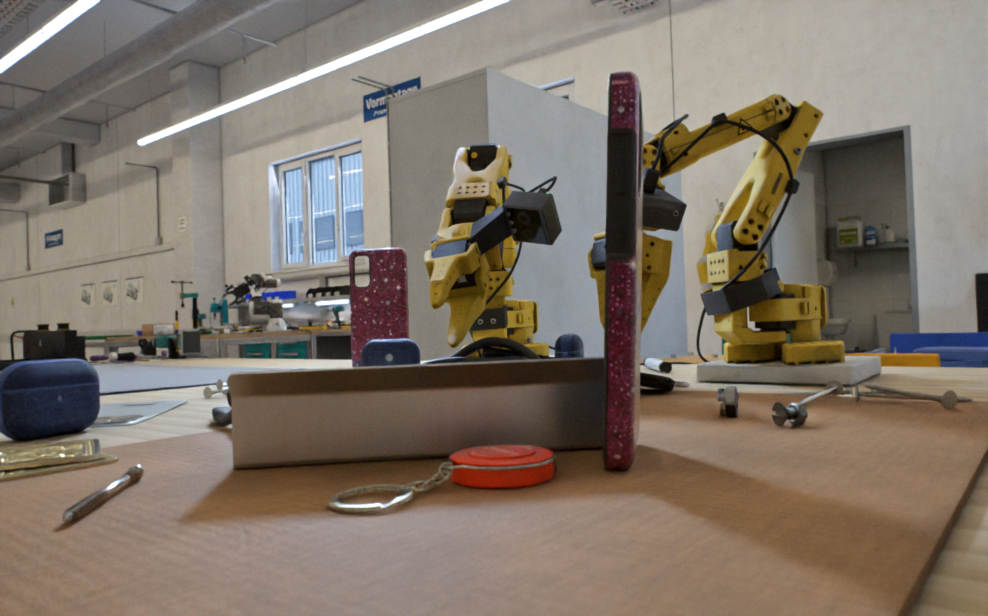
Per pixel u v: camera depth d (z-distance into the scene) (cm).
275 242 911.8
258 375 29.8
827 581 16.0
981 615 14.9
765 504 22.5
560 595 15.7
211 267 960.2
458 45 701.7
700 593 15.5
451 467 26.0
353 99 802.3
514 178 258.0
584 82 610.6
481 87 249.4
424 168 267.2
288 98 880.0
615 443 27.3
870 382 62.1
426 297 267.0
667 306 352.7
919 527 19.6
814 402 46.9
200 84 958.0
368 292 87.1
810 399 45.9
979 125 433.7
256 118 924.4
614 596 15.5
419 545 19.5
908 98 457.4
